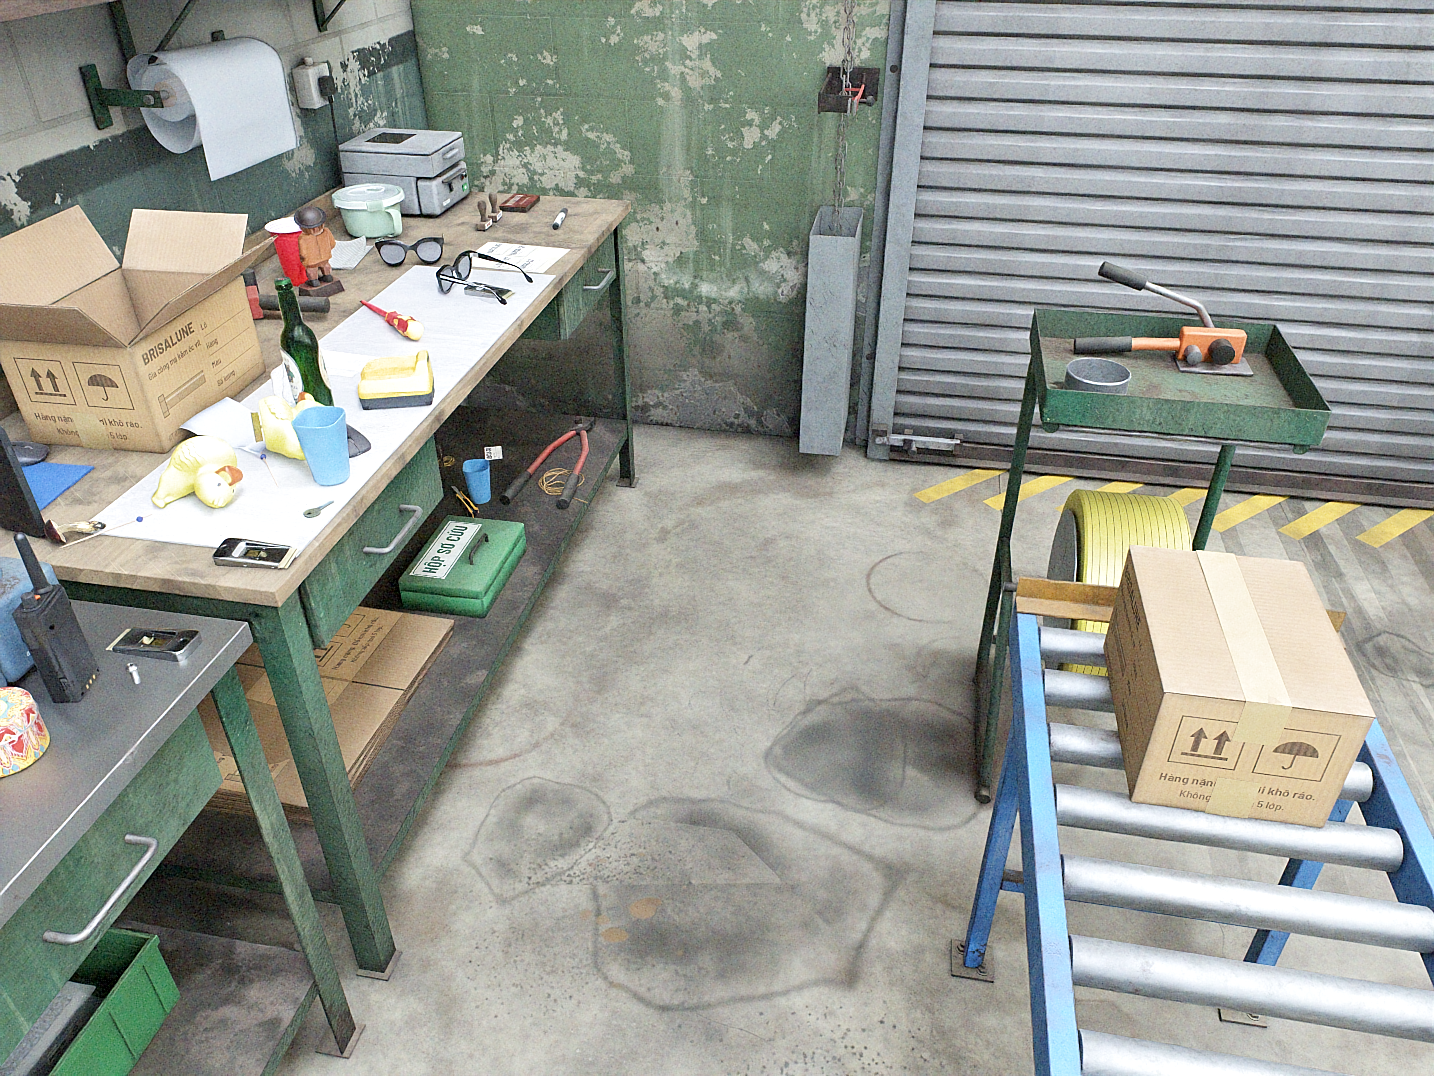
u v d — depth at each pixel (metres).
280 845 1.399
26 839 0.970
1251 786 1.223
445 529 2.395
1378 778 1.307
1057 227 2.799
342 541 1.480
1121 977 1.091
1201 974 1.082
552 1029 1.683
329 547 1.405
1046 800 1.268
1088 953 1.101
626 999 1.727
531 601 2.318
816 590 2.666
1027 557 2.791
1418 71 2.446
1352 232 2.659
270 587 1.297
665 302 3.172
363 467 1.537
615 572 2.729
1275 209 2.677
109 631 1.224
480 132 2.994
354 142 2.517
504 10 2.802
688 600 2.630
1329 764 1.185
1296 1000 1.065
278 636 1.361
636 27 2.764
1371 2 2.390
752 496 3.046
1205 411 1.619
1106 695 1.446
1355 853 1.227
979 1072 1.626
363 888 1.652
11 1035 0.978
